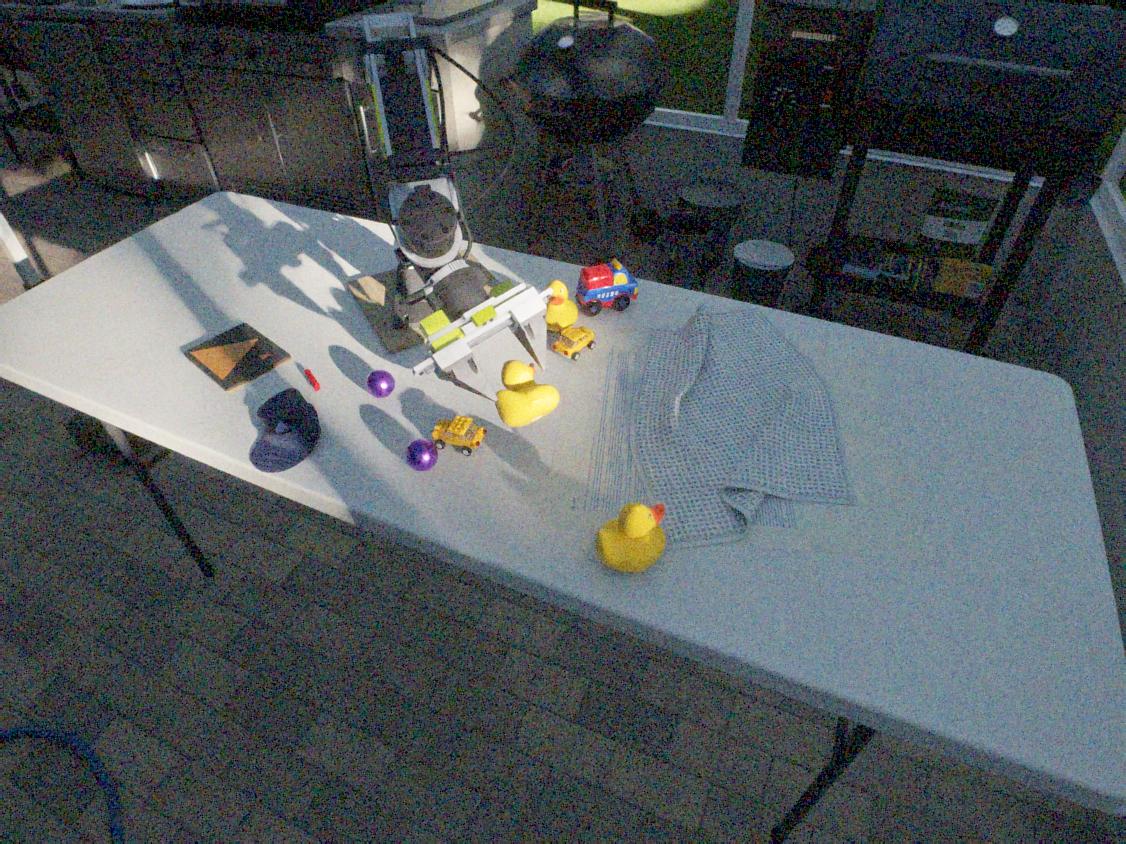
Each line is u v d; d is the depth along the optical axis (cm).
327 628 148.8
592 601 71.1
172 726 131.6
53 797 120.6
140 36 261.0
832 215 264.7
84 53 274.7
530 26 257.3
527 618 150.8
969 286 206.6
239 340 106.2
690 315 112.3
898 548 75.8
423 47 80.6
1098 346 183.8
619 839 116.8
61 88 295.8
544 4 698.8
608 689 138.1
